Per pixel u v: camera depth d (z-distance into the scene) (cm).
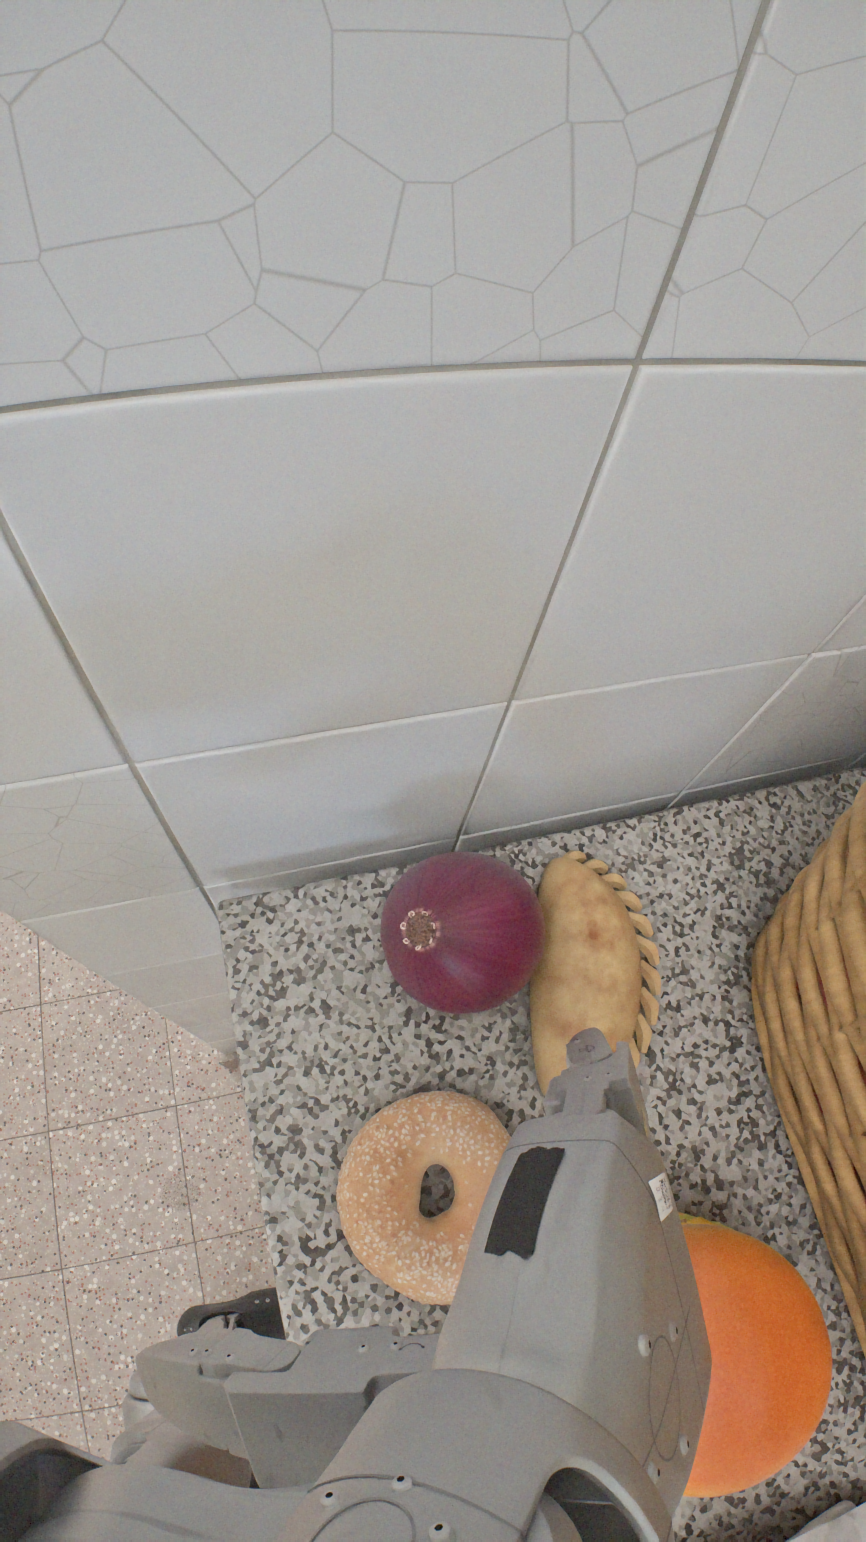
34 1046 109.7
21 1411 85.7
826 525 23.6
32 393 13.2
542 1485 8.9
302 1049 33.5
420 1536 7.9
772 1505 25.8
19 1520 10.6
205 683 23.1
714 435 18.7
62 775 26.0
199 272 12.1
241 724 25.8
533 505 19.6
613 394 16.8
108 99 9.3
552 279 13.8
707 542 22.9
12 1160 101.6
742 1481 21.3
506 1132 30.8
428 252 12.8
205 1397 15.2
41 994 113.5
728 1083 34.6
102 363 13.1
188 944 48.7
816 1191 31.6
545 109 10.9
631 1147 16.5
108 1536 8.5
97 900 37.5
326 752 29.3
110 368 13.2
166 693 23.0
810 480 21.3
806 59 10.7
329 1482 9.4
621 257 13.7
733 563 24.3
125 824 30.5
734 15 9.9
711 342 16.0
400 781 33.5
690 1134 33.3
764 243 14.0
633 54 10.3
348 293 13.2
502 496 19.0
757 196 13.0
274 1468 13.7
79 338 12.5
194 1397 15.4
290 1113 32.1
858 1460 26.7
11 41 8.2
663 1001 36.3
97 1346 91.4
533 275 13.7
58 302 11.8
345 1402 13.4
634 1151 16.5
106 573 17.9
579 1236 13.6
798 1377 22.2
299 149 10.7
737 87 11.1
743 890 39.6
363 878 37.7
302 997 34.6
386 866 44.0
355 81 10.0
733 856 40.5
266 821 33.8
